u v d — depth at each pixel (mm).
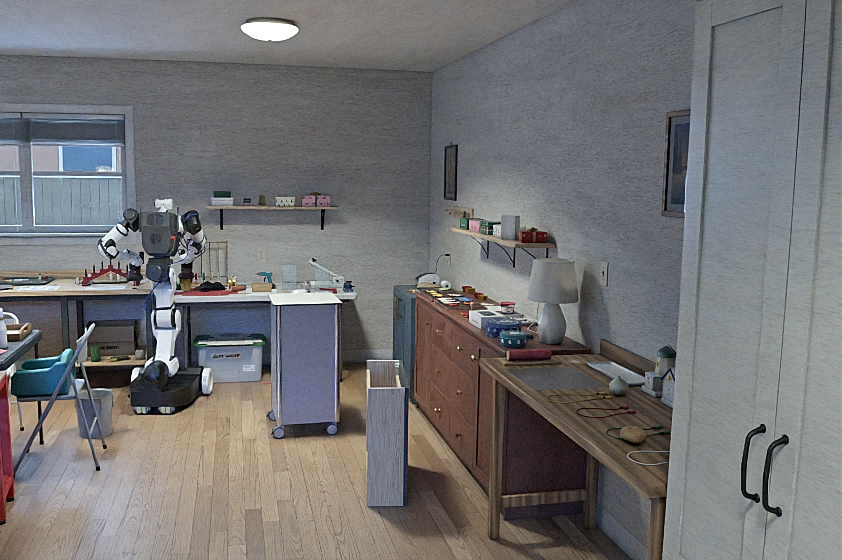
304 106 6661
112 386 6097
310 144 6715
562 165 4175
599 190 3754
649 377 3010
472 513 3922
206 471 4405
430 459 4665
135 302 6551
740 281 1758
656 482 2139
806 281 1538
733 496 1788
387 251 6995
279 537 3621
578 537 3672
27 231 6346
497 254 5236
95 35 5194
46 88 6174
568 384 3150
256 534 3646
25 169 6282
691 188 1930
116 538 3565
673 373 2823
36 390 4250
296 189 6738
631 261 3459
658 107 3215
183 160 6491
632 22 3410
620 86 3530
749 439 1662
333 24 4745
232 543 3550
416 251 7056
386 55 5961
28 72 6128
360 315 7014
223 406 5642
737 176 1762
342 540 3605
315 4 4184
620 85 3530
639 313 3396
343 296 6204
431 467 4537
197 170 6528
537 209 4531
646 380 3033
